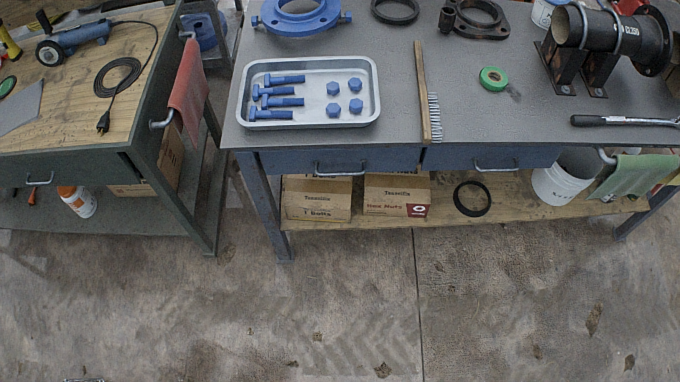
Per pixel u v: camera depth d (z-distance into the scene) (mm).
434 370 1493
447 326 1581
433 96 1015
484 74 1063
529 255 1721
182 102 1137
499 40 1164
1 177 1078
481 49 1141
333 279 1689
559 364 1467
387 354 1531
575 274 1664
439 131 983
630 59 1076
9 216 1586
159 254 1736
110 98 1043
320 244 1766
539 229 1781
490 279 1674
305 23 1098
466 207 1490
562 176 1314
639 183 1079
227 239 1776
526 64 1116
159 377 1462
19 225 1564
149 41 1156
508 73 1094
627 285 1617
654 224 1767
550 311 1588
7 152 965
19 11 1134
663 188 1373
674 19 2740
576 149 1454
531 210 1478
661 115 1037
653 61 945
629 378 1390
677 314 1511
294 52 1130
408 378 1481
